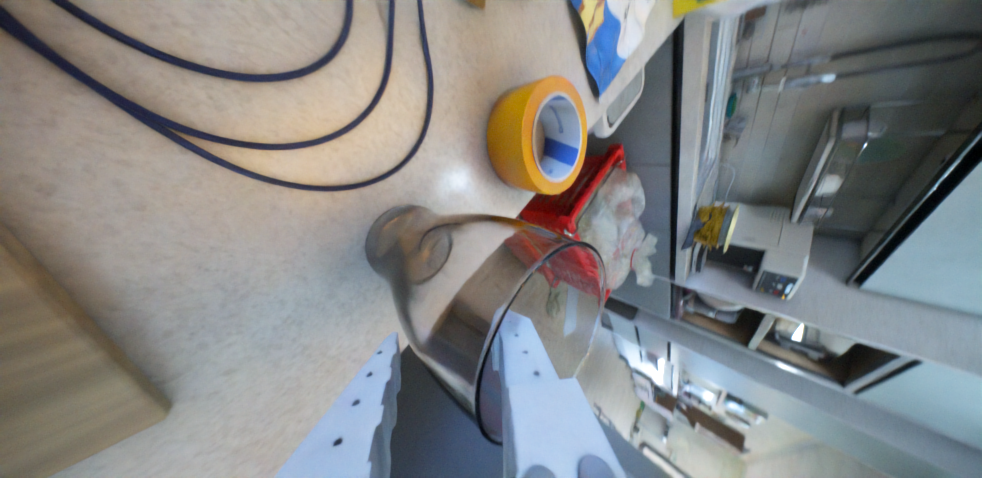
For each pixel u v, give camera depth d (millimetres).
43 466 100
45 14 87
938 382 957
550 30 259
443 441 799
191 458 138
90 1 92
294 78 133
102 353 105
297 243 151
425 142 192
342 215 164
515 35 229
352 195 165
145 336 118
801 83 858
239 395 147
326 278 165
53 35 89
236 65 120
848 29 850
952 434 1086
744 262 1338
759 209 1358
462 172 221
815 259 1287
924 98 854
